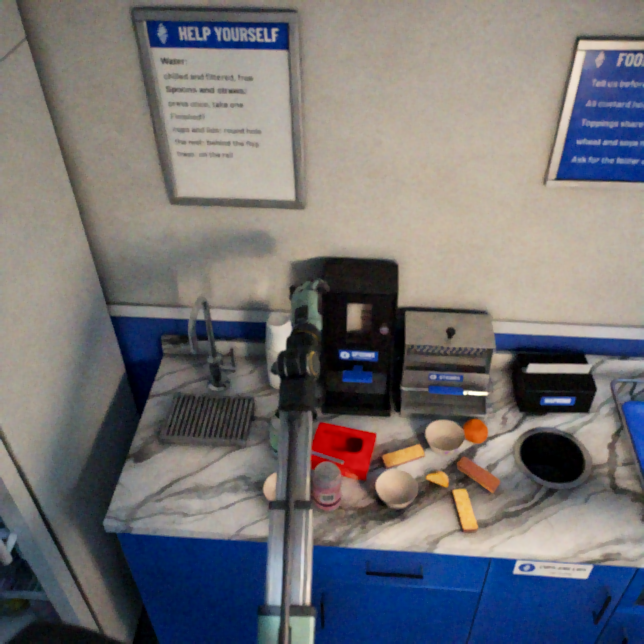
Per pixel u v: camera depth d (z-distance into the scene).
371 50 1.392
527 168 1.539
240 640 1.998
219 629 1.960
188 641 2.030
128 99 1.505
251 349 1.965
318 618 1.866
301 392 1.320
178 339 1.962
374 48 1.388
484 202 1.606
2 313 1.366
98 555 1.921
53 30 1.417
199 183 1.627
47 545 1.607
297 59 1.404
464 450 1.733
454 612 1.781
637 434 1.744
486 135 1.494
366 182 1.595
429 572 1.657
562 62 1.377
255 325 1.928
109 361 1.935
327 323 1.710
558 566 1.591
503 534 1.559
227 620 1.917
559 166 1.524
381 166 1.565
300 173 1.580
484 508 1.609
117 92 1.496
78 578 1.798
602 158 1.503
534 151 1.510
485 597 1.716
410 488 1.623
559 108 1.441
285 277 1.804
